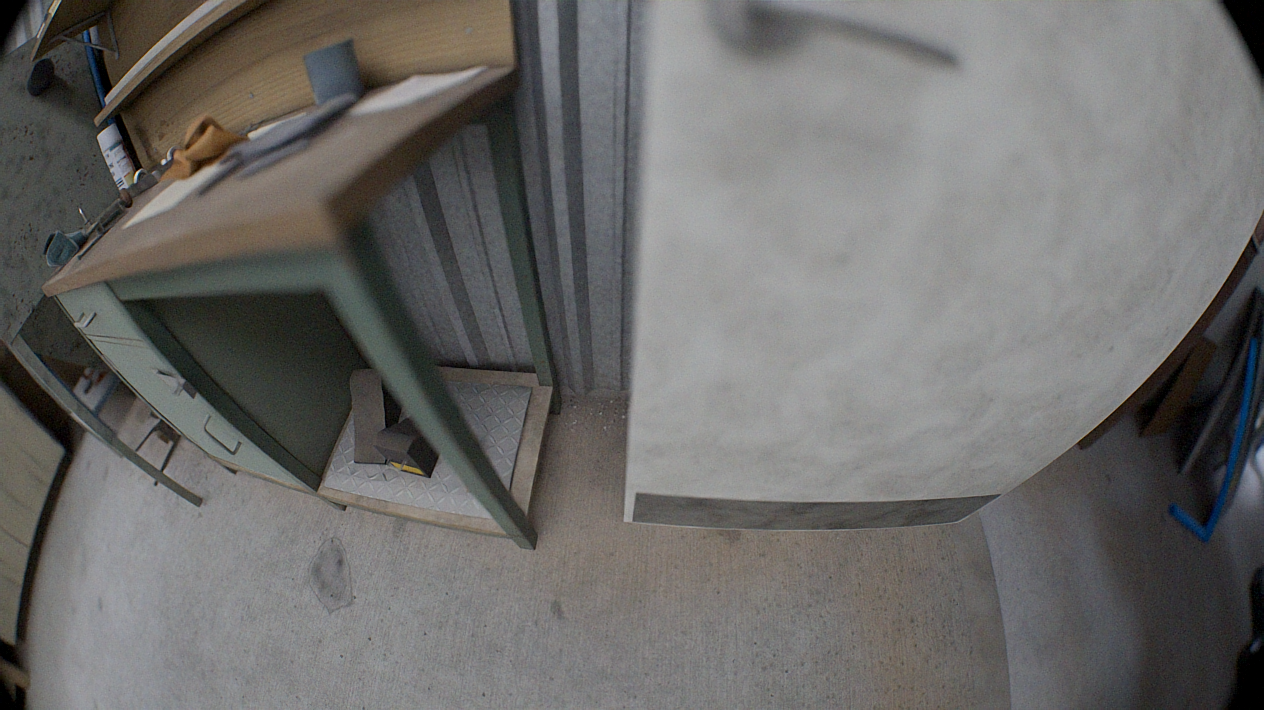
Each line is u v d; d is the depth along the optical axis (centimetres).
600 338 101.8
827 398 46.1
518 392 99.8
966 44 14.9
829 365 41.4
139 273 24.2
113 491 72.6
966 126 19.3
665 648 73.2
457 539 87.8
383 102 35.8
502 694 64.8
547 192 69.3
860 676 65.0
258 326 60.5
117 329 33.2
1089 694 37.6
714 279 34.4
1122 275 22.4
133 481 78.7
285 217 19.3
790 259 31.7
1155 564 54.3
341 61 36.4
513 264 72.1
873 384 43.0
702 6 17.8
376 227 77.2
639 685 67.8
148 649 43.4
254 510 84.5
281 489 90.4
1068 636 54.8
